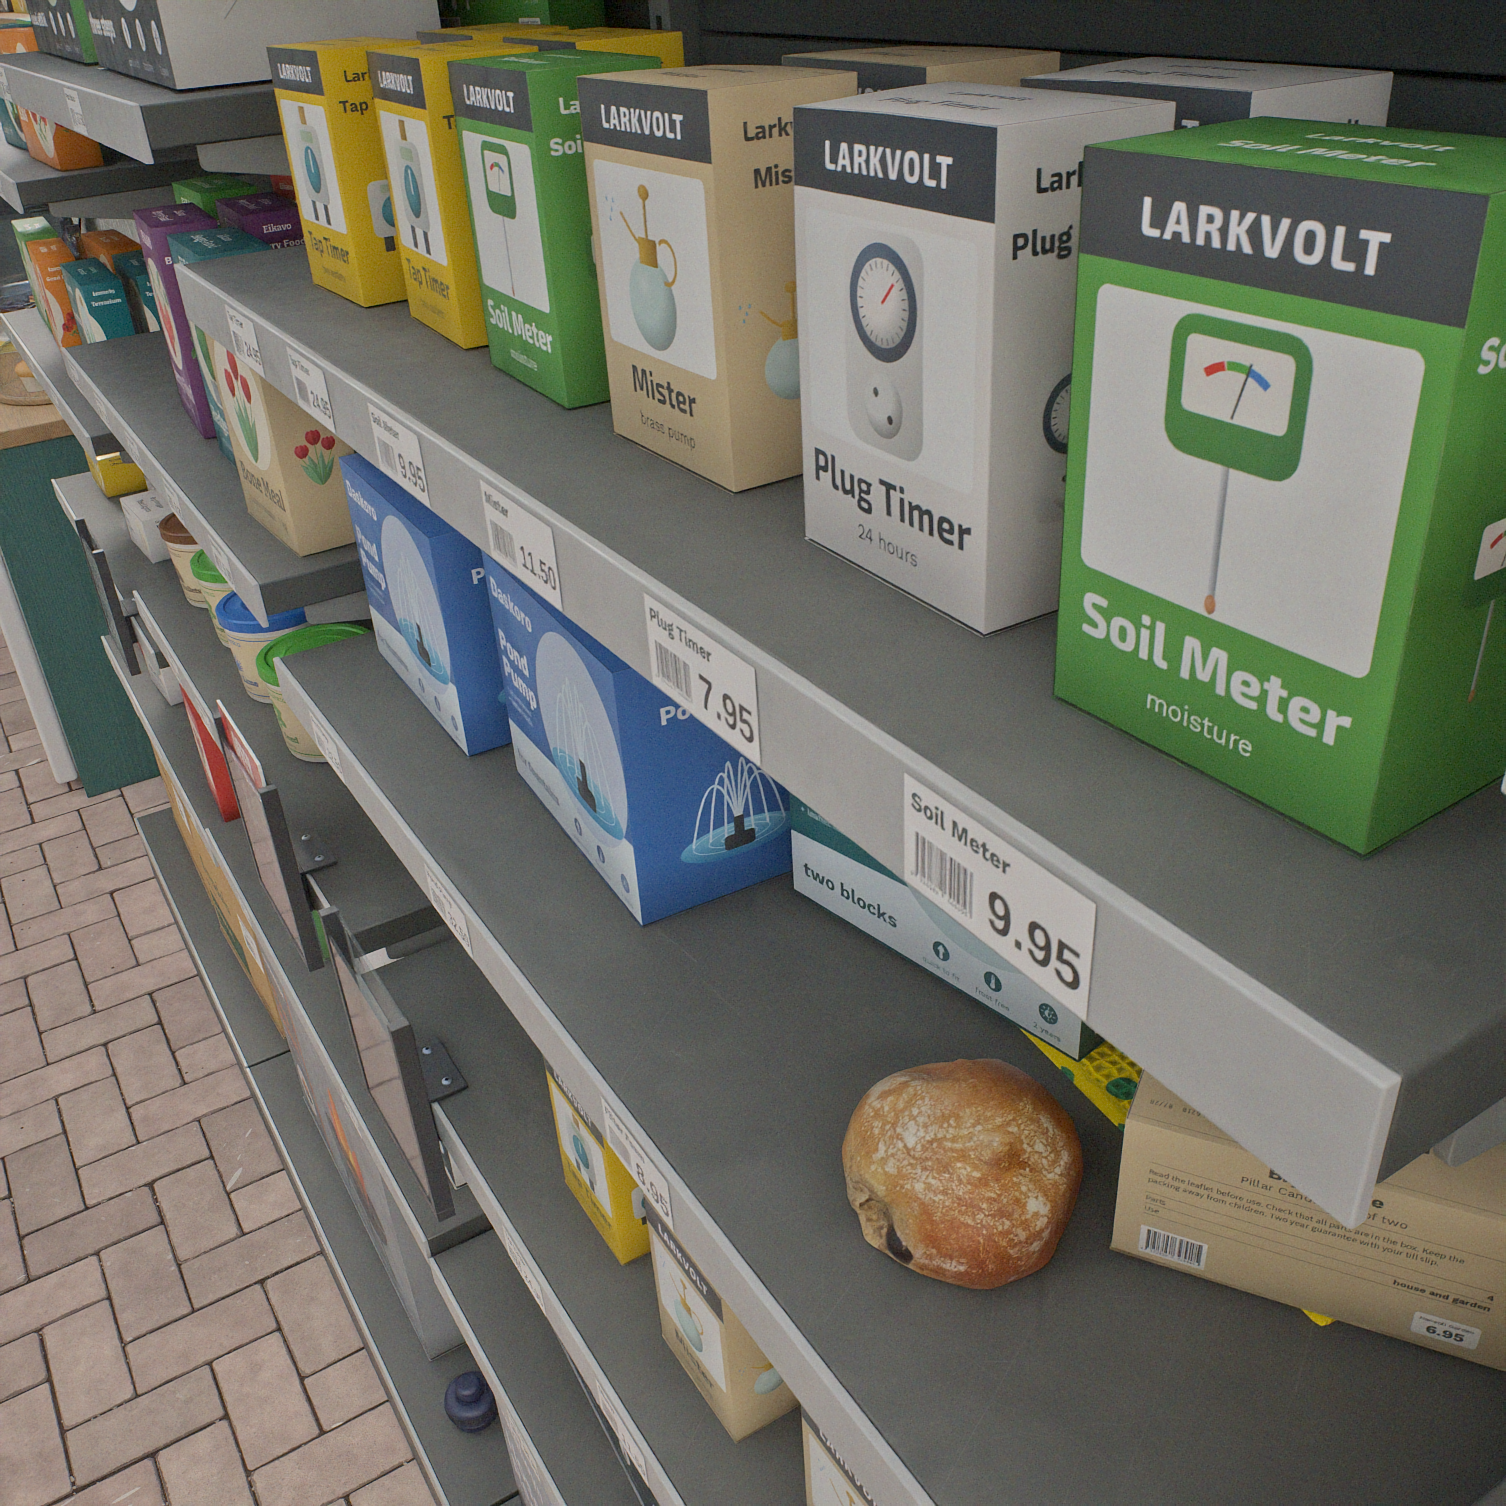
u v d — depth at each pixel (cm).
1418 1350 52.9
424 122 65.6
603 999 73.1
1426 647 27.7
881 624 40.9
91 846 328.7
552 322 59.2
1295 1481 48.8
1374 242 25.0
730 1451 85.2
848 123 37.9
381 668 107.7
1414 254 24.5
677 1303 86.6
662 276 49.9
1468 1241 49.5
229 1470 190.9
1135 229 29.4
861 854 73.6
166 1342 209.2
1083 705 35.7
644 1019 71.6
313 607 111.3
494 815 88.9
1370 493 26.8
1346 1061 24.7
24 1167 241.3
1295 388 27.4
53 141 173.1
